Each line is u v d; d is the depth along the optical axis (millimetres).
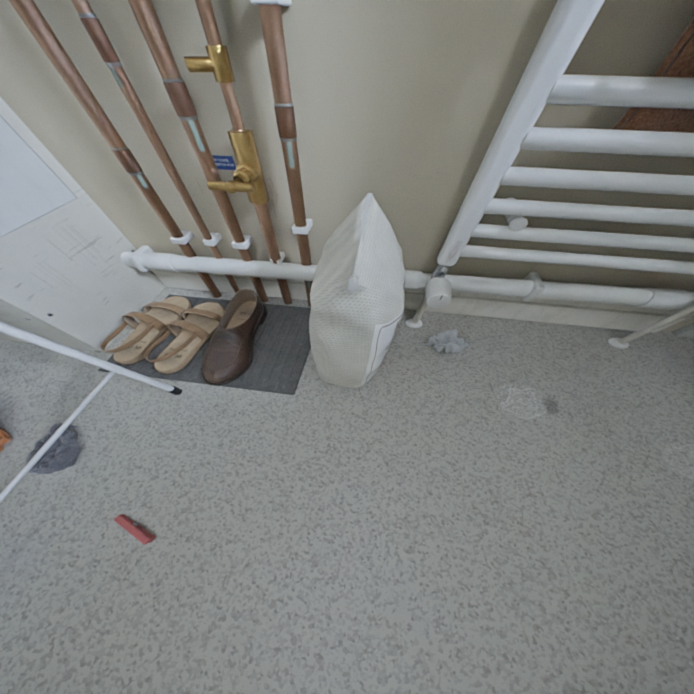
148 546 372
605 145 276
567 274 523
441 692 293
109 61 296
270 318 653
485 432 478
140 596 340
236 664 305
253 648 312
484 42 269
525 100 254
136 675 299
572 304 581
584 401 518
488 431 479
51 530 383
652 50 259
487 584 349
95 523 389
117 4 278
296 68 305
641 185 305
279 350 588
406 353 591
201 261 569
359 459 448
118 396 520
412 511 401
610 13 243
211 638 317
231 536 380
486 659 308
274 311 669
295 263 596
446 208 433
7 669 301
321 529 386
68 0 280
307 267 549
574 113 308
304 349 592
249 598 339
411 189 412
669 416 500
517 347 604
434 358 583
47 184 439
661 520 395
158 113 364
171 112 361
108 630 321
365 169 395
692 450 460
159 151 380
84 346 572
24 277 433
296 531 384
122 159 394
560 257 410
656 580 352
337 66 299
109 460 445
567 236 376
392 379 548
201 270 584
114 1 277
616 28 250
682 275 490
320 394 525
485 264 527
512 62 279
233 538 379
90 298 542
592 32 254
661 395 528
